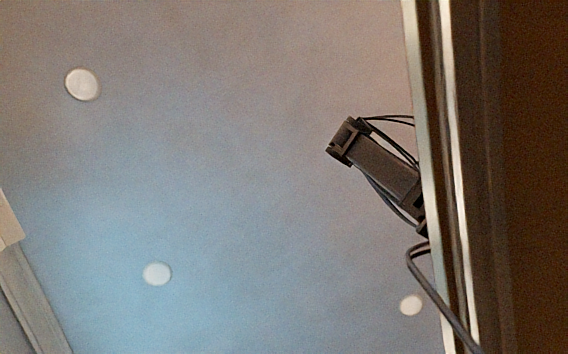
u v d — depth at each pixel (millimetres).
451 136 371
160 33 2194
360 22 2289
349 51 2333
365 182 2610
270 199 2575
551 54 386
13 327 2457
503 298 422
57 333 2680
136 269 2628
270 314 2856
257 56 2285
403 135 2535
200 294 2741
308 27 2266
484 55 338
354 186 2611
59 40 2157
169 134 2371
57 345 2689
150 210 2509
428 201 443
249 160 2476
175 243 2600
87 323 2712
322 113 2432
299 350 2984
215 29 2217
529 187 429
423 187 447
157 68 2248
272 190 2556
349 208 2658
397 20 2309
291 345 2962
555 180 430
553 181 430
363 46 2333
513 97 395
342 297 2878
